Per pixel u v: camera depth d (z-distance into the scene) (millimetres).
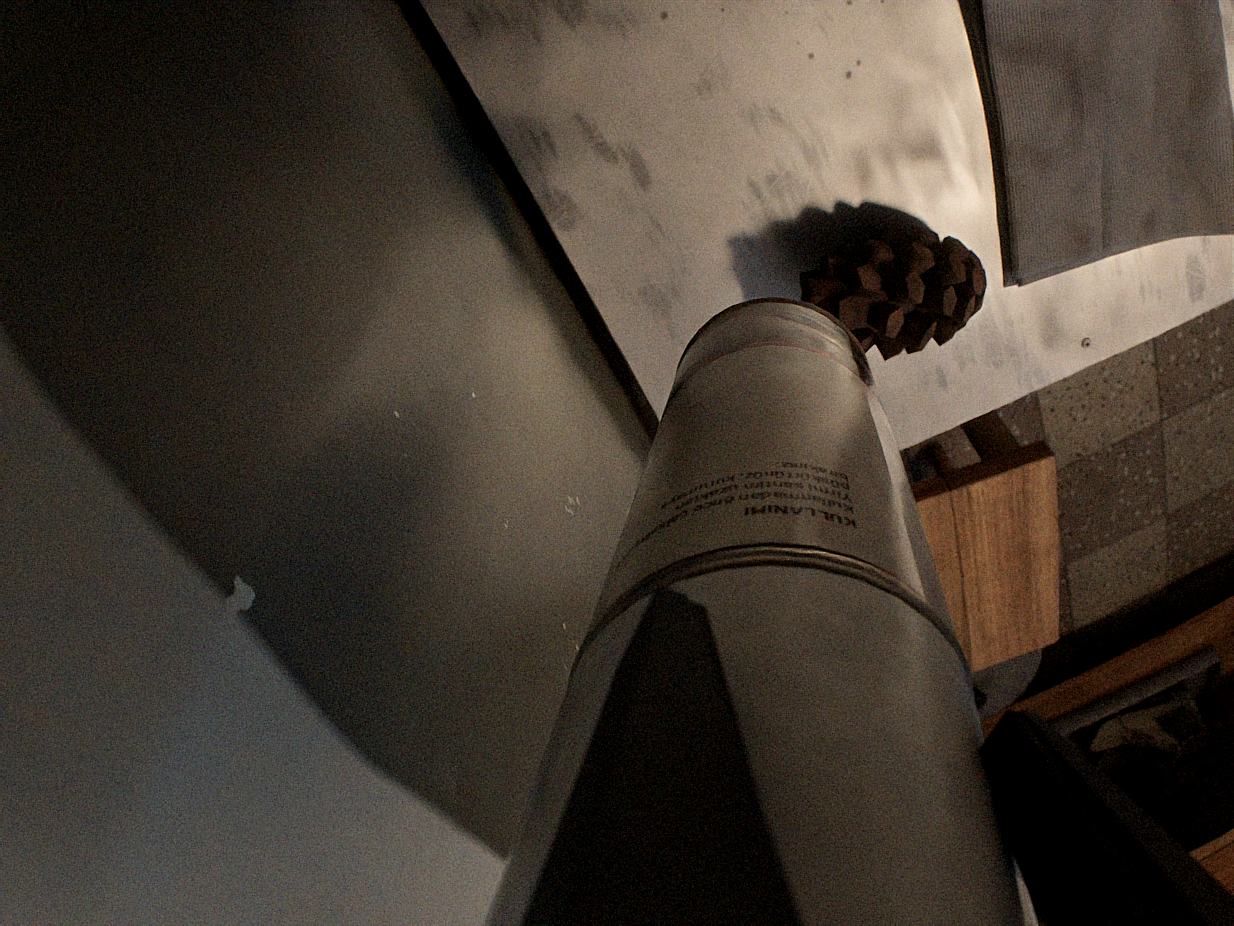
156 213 115
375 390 166
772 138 308
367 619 132
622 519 304
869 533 100
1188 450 1372
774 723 66
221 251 130
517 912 59
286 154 165
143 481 95
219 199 134
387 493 155
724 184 318
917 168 314
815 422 129
